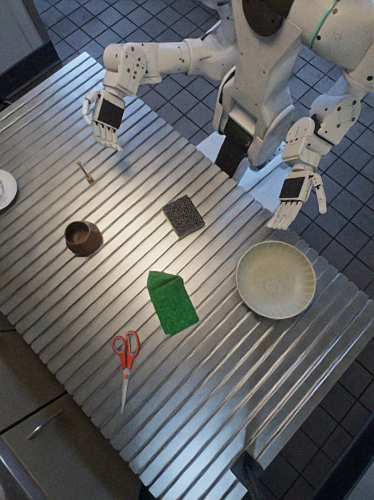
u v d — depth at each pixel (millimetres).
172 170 888
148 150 906
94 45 1980
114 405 716
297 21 490
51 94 956
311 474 1332
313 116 702
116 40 1992
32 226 836
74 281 795
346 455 1339
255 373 735
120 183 872
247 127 866
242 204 854
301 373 735
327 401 1411
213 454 689
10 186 860
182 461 685
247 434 700
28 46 1751
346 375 1441
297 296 766
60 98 952
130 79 720
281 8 492
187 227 808
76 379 731
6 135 915
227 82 794
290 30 511
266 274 788
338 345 753
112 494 742
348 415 1395
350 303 780
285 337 758
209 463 694
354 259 1593
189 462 695
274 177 1303
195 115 1834
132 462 684
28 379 847
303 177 706
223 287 791
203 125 1815
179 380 731
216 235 831
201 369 737
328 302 793
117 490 770
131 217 844
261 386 727
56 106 943
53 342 766
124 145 915
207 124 1817
